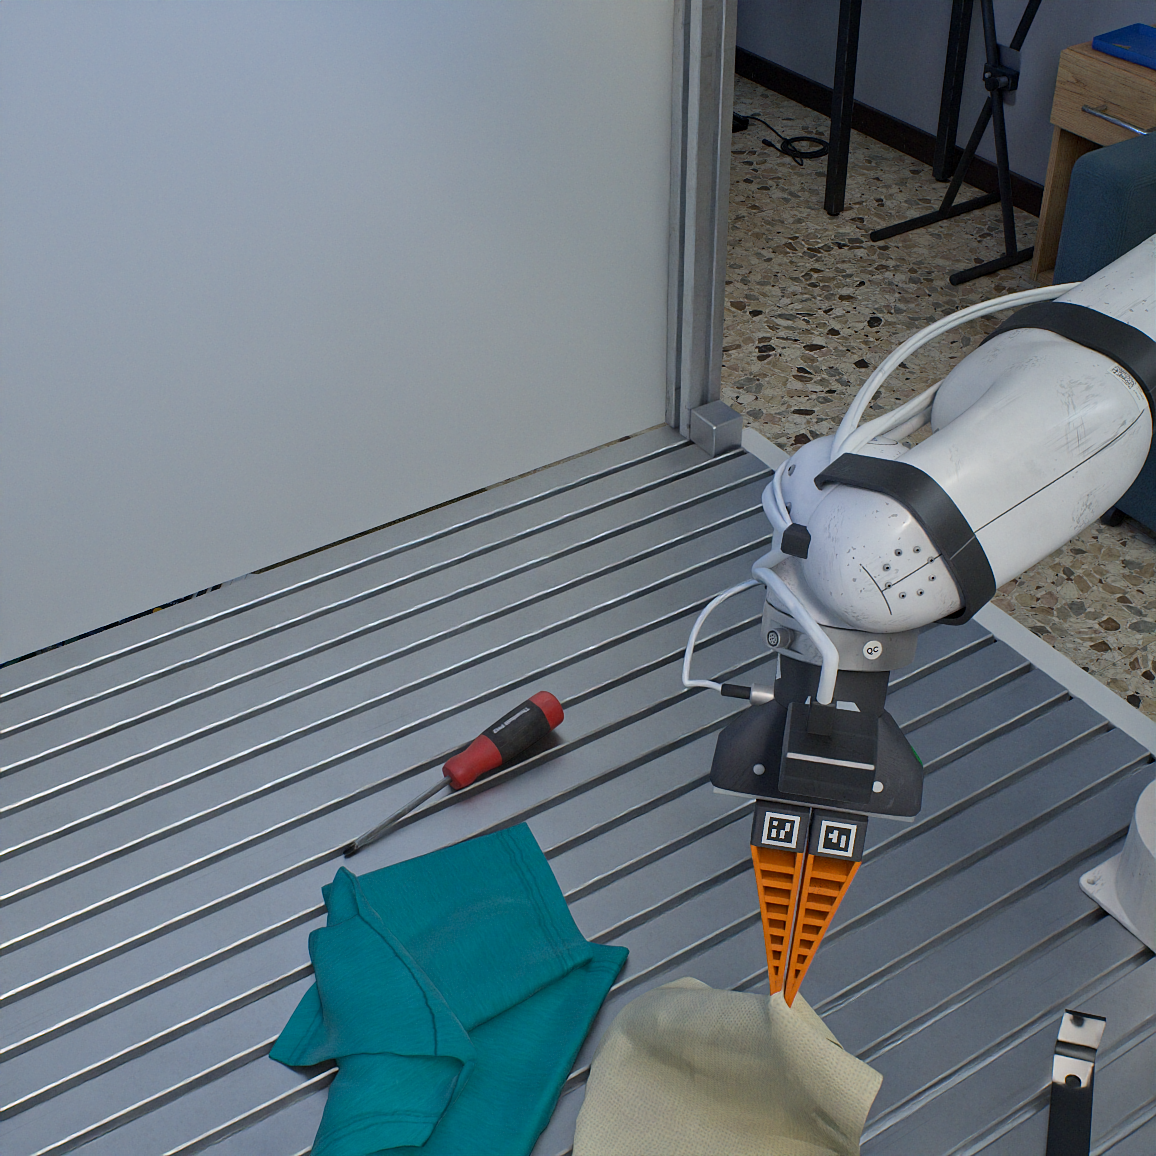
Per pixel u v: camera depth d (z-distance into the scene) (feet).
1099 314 2.428
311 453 4.589
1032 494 2.293
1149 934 3.526
